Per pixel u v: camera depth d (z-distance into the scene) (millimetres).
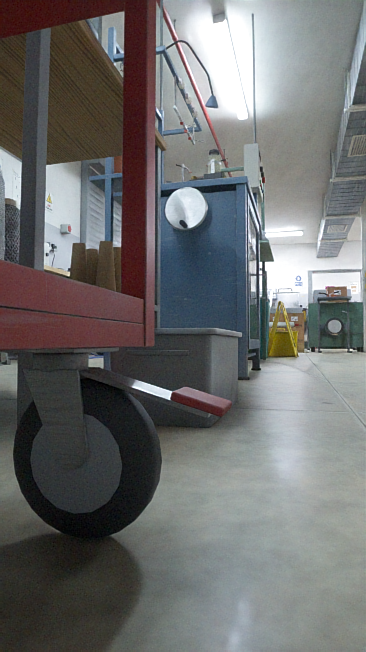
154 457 315
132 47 390
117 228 6055
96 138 1284
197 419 766
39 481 328
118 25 3309
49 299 232
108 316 306
